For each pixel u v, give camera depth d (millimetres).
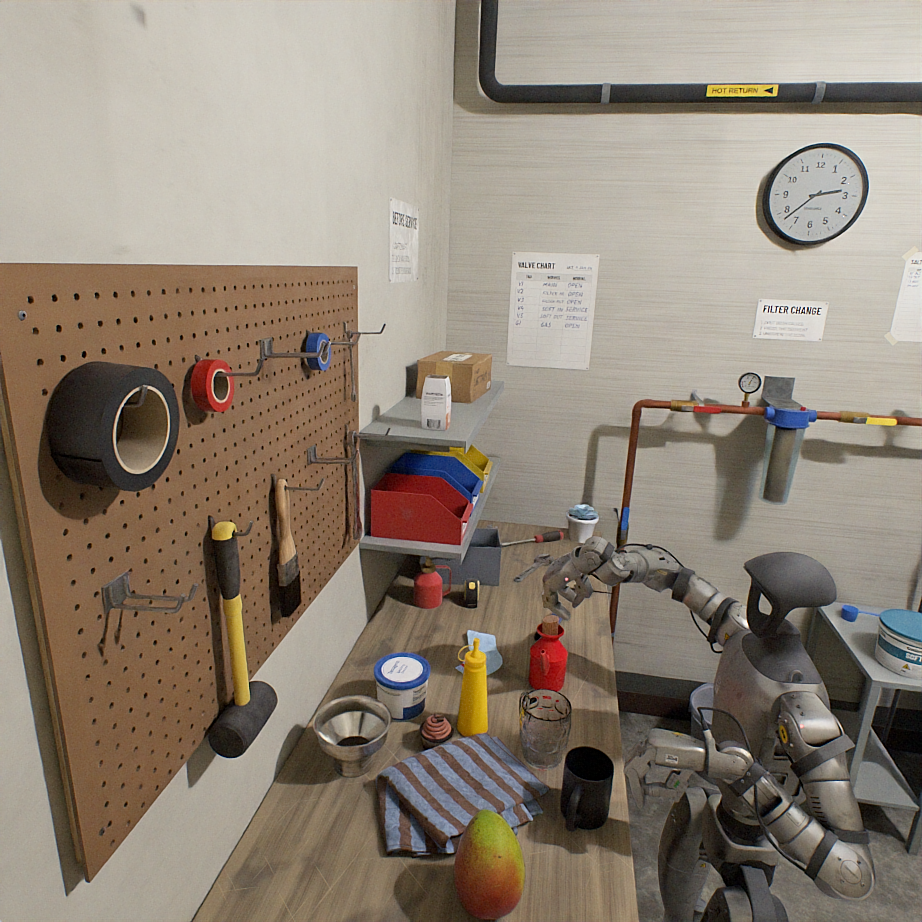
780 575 1053
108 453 552
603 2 2018
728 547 2432
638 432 2224
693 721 2357
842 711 2483
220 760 950
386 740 1253
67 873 652
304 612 1230
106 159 623
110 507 635
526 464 2479
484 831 908
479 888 877
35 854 608
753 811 954
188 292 733
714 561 2456
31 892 607
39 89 541
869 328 2142
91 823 646
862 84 1885
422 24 1709
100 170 616
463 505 1652
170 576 745
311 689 1302
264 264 956
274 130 952
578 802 1058
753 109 2027
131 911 765
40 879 617
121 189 647
